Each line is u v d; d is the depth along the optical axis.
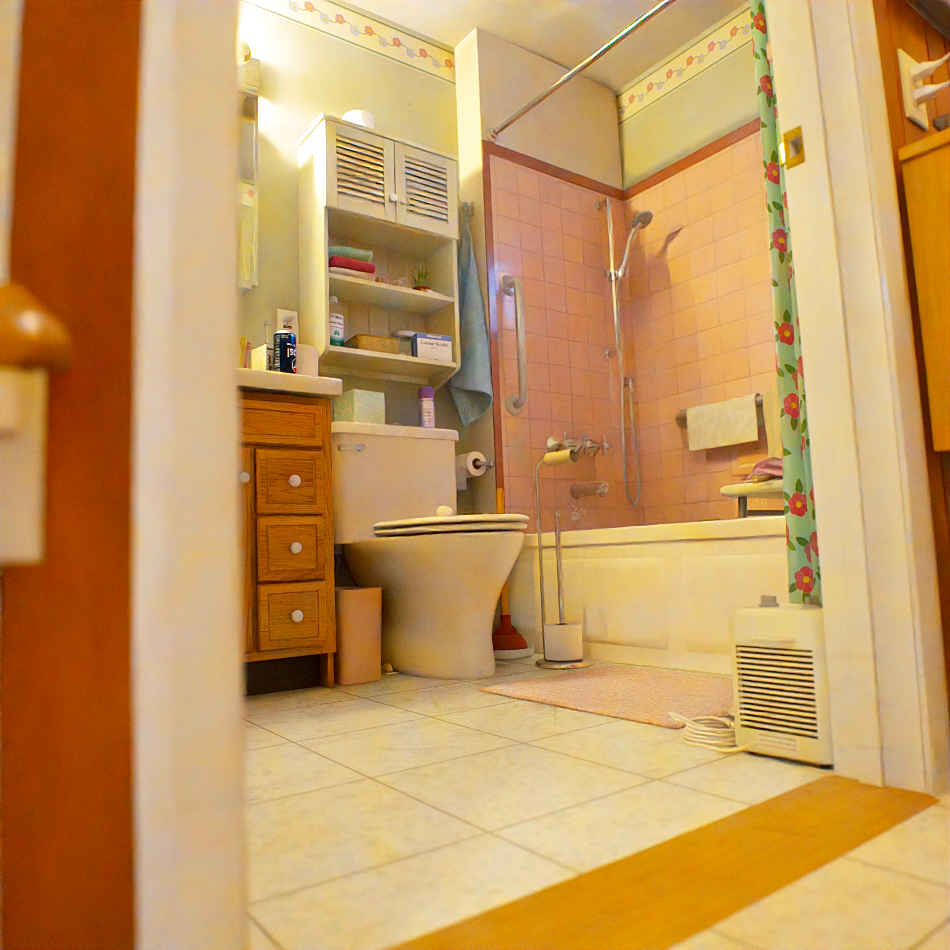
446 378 2.655
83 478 0.412
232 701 0.440
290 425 1.945
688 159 2.984
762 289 2.706
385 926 0.676
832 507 1.058
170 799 0.409
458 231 2.910
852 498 1.024
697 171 2.952
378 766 1.210
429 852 0.847
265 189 2.452
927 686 0.956
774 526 1.800
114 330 0.430
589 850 0.834
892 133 1.092
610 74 3.207
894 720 0.978
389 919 0.690
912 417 1.001
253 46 2.476
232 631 0.445
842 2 1.056
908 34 1.177
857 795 0.951
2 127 0.403
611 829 0.895
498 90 2.909
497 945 0.625
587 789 1.051
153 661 0.413
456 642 2.035
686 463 2.966
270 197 2.459
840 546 1.047
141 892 0.398
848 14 1.051
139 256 0.436
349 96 2.680
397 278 2.714
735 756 1.179
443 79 2.945
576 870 0.782
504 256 2.825
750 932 0.636
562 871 0.781
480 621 2.057
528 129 2.983
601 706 1.570
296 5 2.588
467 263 2.822
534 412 2.832
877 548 1.005
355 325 2.592
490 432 2.733
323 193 2.359
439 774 1.153
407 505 2.411
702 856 0.789
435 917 0.691
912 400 1.005
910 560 0.974
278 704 1.769
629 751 1.240
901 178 1.092
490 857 0.826
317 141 2.407
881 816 0.873
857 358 1.034
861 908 0.665
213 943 0.417
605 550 2.264
